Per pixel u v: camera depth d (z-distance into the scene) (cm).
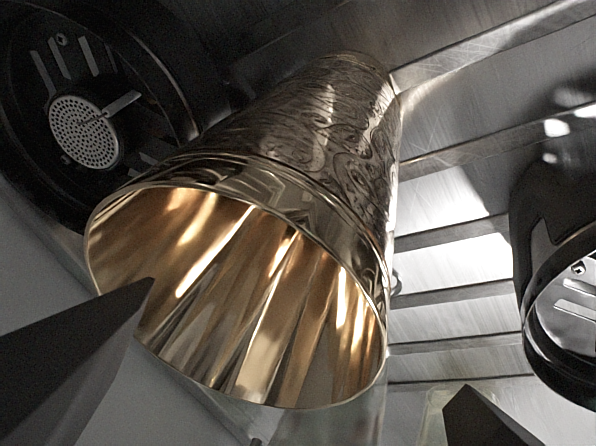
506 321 29.6
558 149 21.4
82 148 22.5
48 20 19.1
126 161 23.2
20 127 23.5
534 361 20.8
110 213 12.4
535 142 21.4
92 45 19.3
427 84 21.5
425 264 28.7
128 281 14.8
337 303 17.0
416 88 21.8
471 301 29.4
